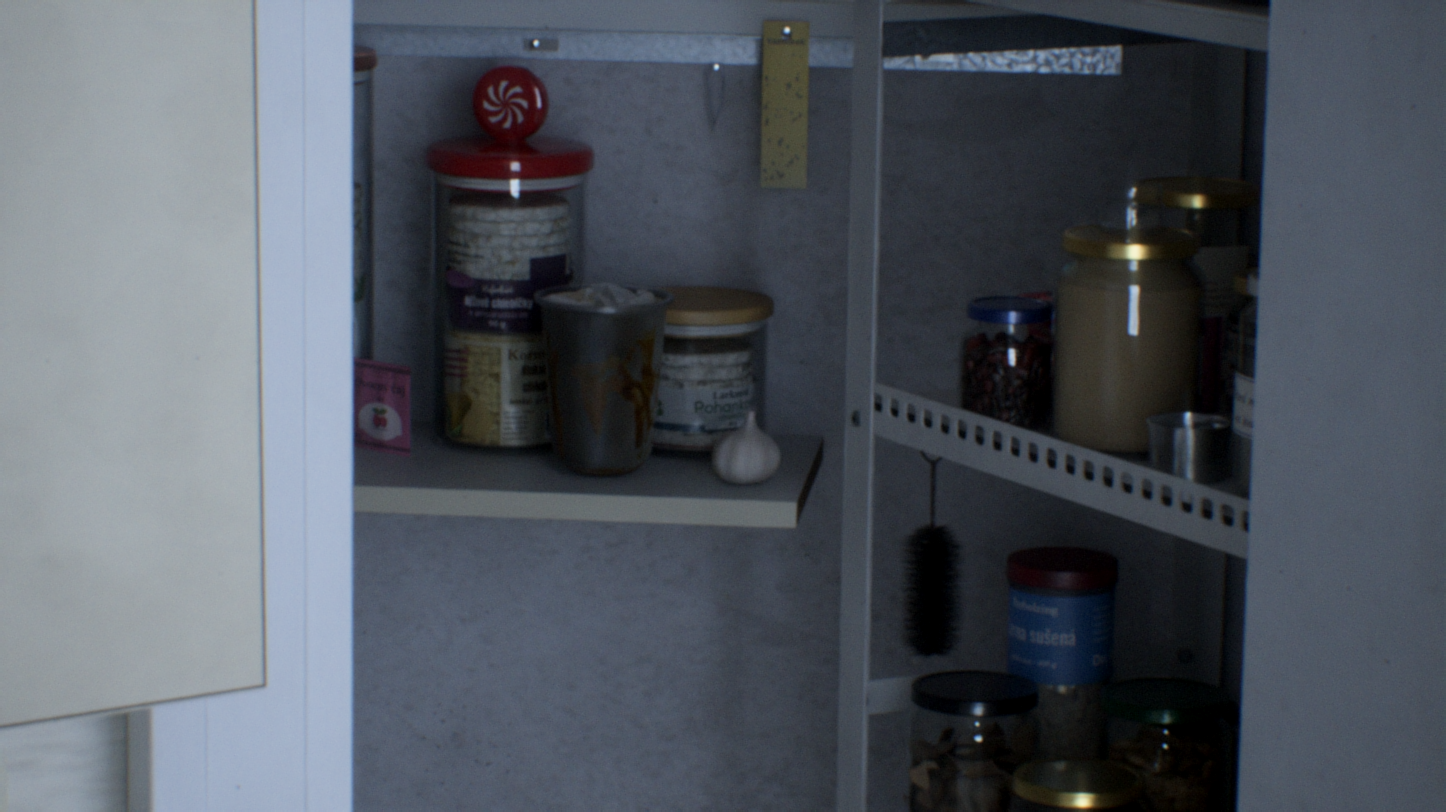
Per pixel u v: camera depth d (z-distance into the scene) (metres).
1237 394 2.525
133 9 1.368
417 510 2.896
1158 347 2.642
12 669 1.384
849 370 2.846
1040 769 2.792
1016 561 2.900
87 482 1.387
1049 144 3.035
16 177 1.355
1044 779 2.769
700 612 3.126
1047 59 3.021
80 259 1.372
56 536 1.384
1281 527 2.363
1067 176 3.038
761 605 3.120
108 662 1.402
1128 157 3.031
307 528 1.802
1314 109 2.307
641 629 3.133
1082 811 2.770
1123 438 2.650
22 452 1.372
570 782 3.161
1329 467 2.321
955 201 3.049
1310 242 2.319
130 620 1.404
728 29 3.013
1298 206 2.326
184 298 1.395
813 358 3.082
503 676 3.151
